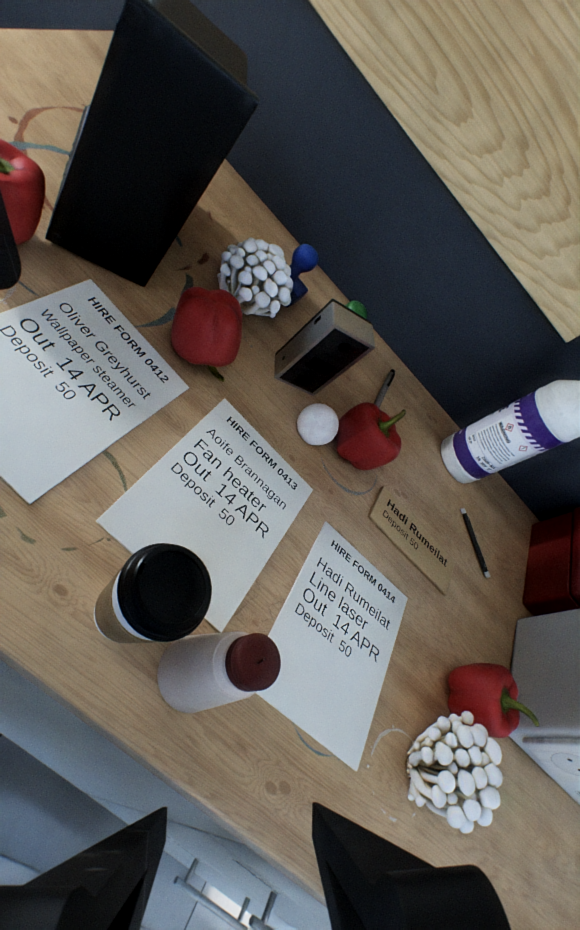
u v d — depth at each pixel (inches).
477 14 20.91
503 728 21.07
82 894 3.73
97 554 15.98
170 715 15.42
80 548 15.72
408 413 30.94
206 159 16.70
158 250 19.89
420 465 29.48
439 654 24.06
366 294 31.40
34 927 3.34
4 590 14.01
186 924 43.45
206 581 13.29
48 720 23.03
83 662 14.51
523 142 22.79
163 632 12.15
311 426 23.23
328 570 21.63
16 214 16.71
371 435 23.12
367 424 23.32
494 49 21.33
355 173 27.29
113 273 20.90
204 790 15.17
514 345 29.46
